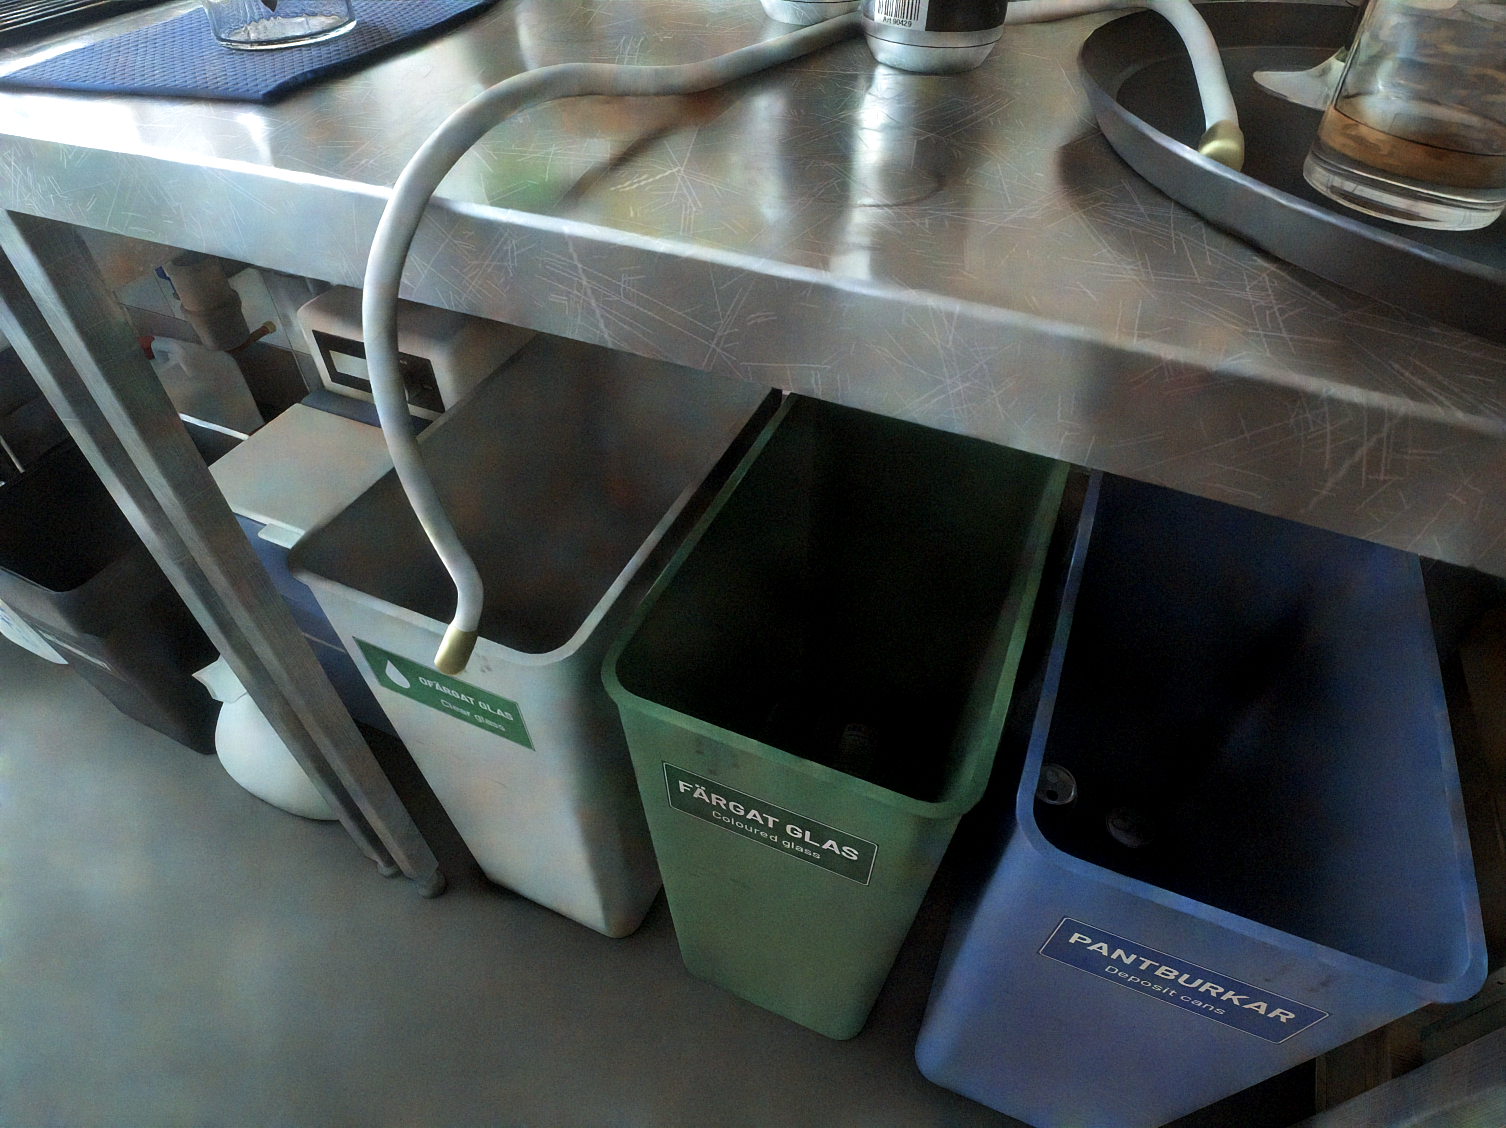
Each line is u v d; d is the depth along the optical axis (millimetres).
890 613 1024
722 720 845
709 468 708
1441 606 894
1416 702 562
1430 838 496
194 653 1042
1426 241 244
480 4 450
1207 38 342
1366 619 677
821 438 882
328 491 908
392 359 278
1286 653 816
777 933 735
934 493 882
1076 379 219
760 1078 875
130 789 1103
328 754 779
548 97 283
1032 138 312
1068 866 464
